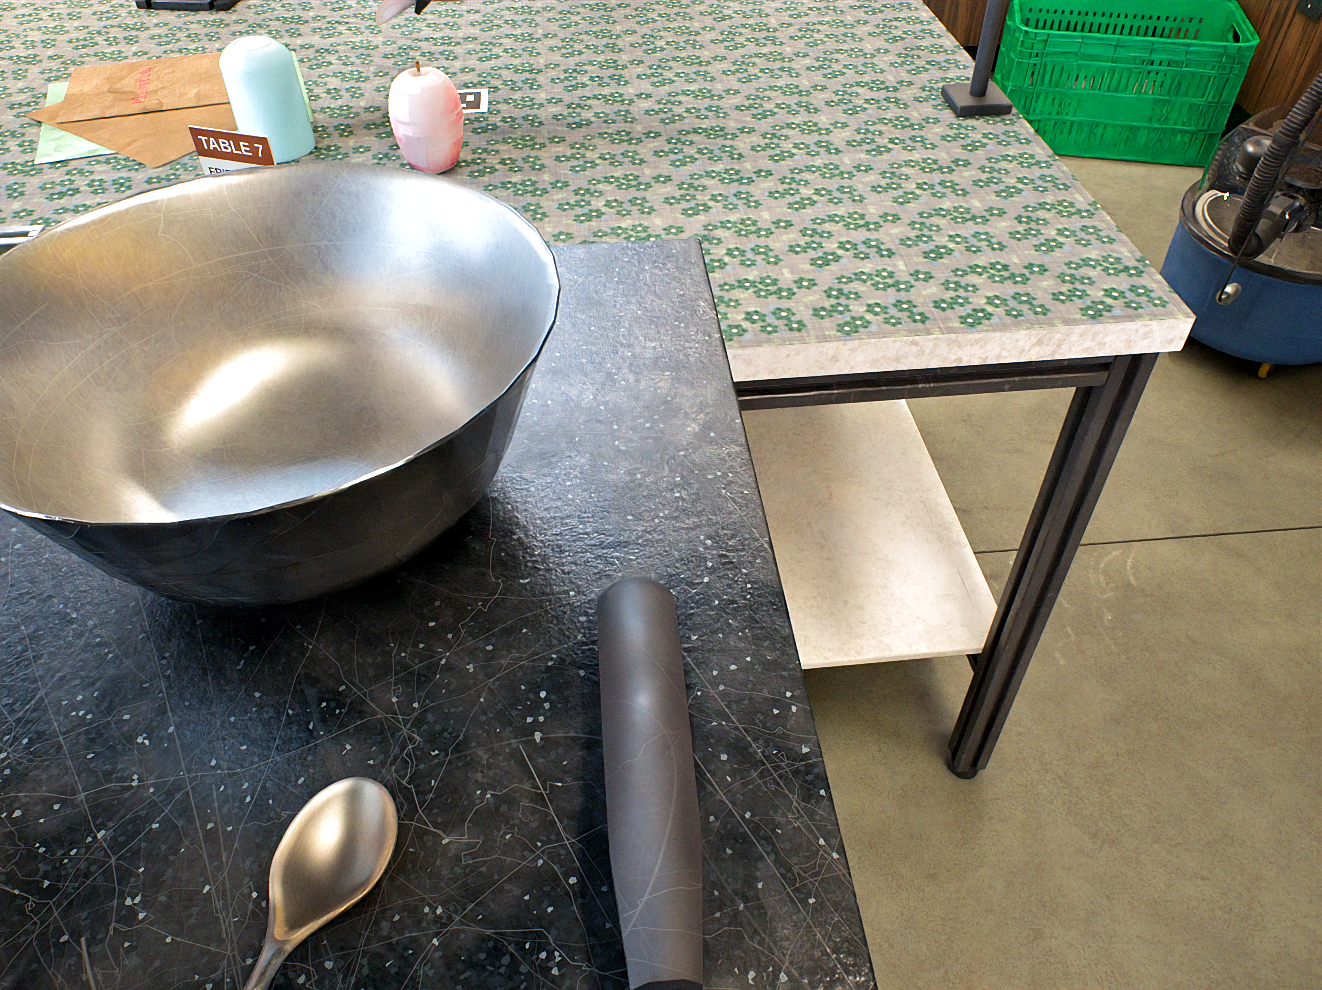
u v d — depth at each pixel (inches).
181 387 15.50
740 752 11.84
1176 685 54.74
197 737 12.04
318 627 13.24
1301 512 64.32
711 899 10.57
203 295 15.55
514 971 10.05
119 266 14.69
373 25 49.86
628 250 20.18
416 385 16.08
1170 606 58.76
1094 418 34.00
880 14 50.56
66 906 10.56
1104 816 49.18
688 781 10.41
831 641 45.72
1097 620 58.04
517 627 13.22
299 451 15.62
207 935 10.33
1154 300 31.62
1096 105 97.76
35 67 46.15
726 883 10.70
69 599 13.62
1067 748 51.94
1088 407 34.16
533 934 10.32
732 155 39.18
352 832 11.07
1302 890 46.45
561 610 13.43
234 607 13.50
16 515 10.50
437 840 11.07
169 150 39.61
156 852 10.99
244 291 15.83
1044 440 69.57
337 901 10.36
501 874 10.78
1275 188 59.33
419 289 15.85
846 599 47.52
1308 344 69.23
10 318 13.39
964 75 44.81
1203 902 46.07
